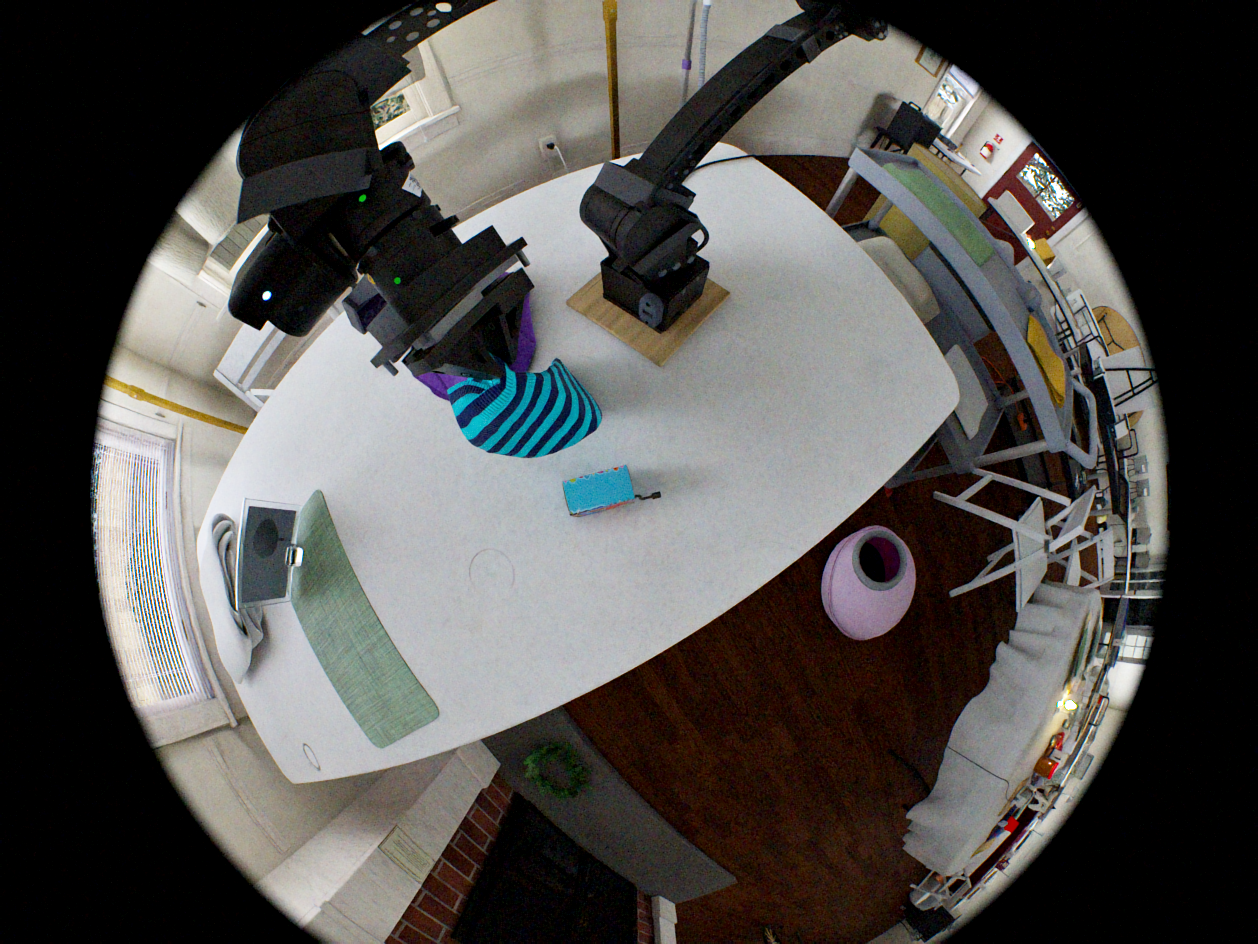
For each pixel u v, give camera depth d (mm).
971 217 325
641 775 1023
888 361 394
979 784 373
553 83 559
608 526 373
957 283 586
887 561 1080
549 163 1000
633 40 383
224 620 292
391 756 339
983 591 1069
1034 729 282
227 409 741
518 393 226
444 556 370
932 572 1085
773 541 371
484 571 368
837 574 965
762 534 371
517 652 360
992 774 335
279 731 329
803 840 956
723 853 963
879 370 392
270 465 383
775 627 1076
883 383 390
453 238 134
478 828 664
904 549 906
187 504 428
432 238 121
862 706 1036
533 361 391
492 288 166
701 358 391
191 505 451
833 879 885
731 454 380
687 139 160
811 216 423
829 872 901
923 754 987
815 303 401
